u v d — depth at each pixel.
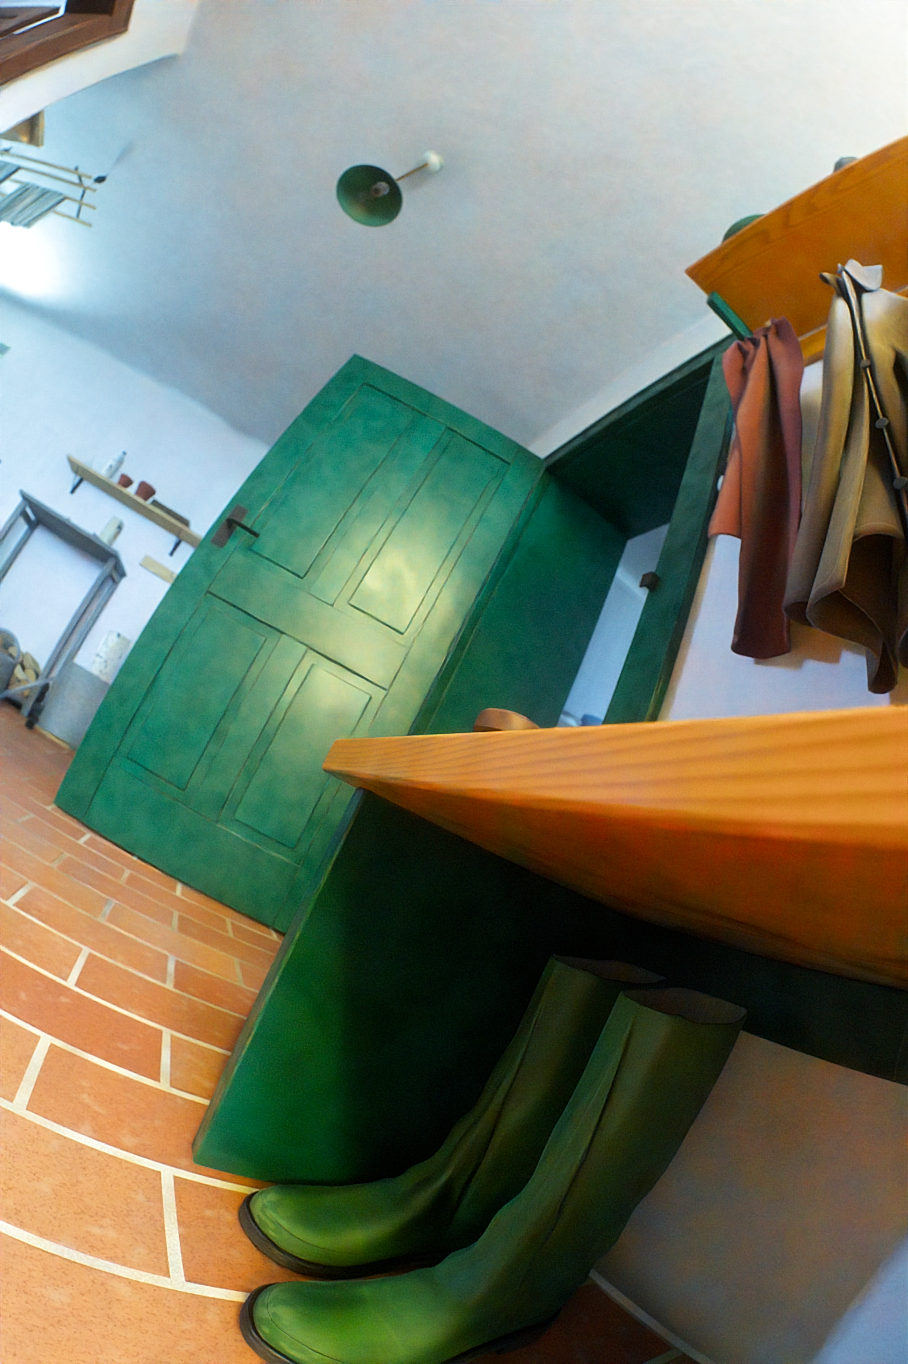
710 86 0.665
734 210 1.043
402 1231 0.330
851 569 0.471
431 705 1.746
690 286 1.391
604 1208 0.272
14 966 0.490
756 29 0.396
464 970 0.503
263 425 3.220
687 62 0.614
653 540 2.763
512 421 2.426
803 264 0.759
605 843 0.209
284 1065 0.415
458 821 0.381
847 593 0.461
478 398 2.370
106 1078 0.414
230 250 1.864
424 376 2.359
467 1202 0.363
